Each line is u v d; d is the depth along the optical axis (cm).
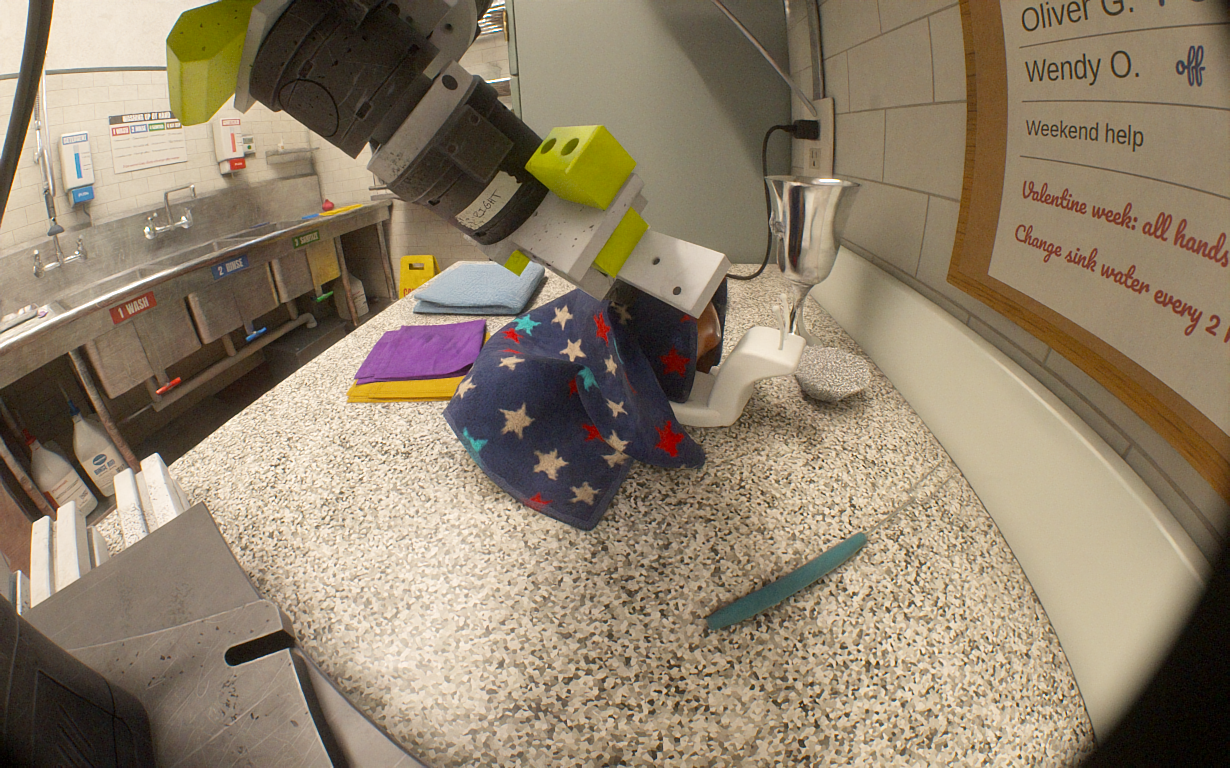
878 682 5.6
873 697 5.2
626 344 21.4
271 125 181.8
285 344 163.1
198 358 141.0
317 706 5.3
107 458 61.5
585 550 16.0
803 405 24.0
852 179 33.9
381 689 8.6
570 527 17.5
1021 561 6.0
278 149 183.7
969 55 12.6
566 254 12.2
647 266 12.2
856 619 8.8
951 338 16.8
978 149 13.7
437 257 215.9
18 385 50.4
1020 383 10.1
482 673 9.8
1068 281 7.5
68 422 69.5
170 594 7.2
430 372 32.1
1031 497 7.2
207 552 9.8
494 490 20.3
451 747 6.5
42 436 56.2
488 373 23.2
